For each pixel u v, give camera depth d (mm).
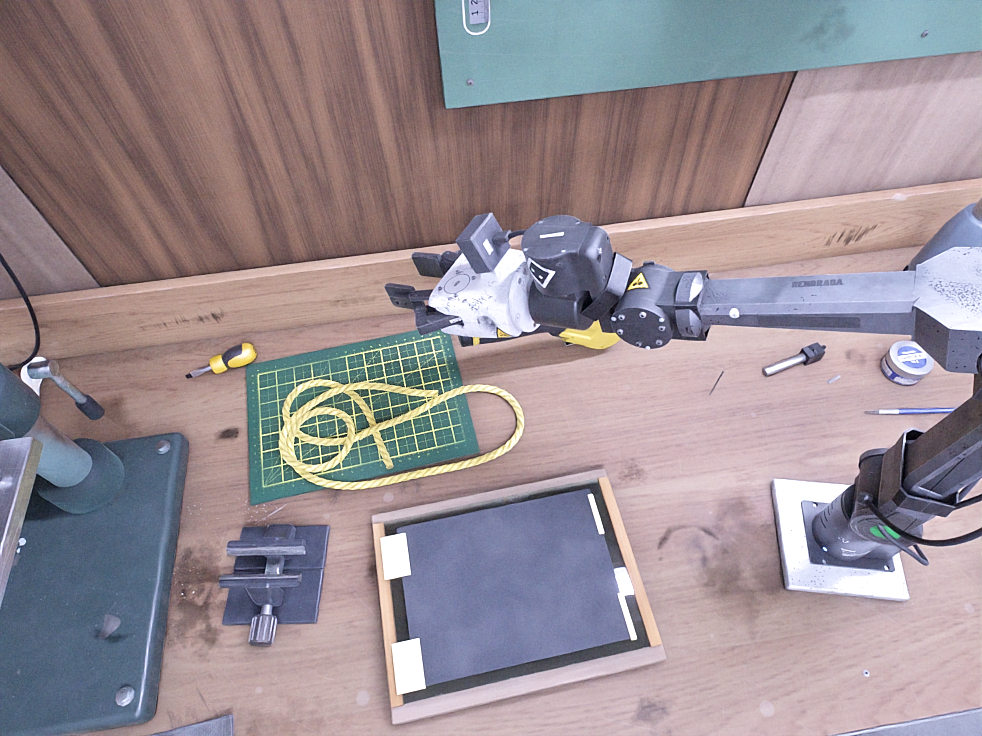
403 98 704
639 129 788
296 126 712
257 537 726
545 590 720
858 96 797
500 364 926
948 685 686
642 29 664
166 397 904
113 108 663
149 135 694
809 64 730
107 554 746
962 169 936
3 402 613
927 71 782
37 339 875
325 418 876
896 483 603
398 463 837
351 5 615
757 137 827
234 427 876
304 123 711
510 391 900
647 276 564
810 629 720
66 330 896
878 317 460
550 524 762
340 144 740
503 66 675
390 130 735
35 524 767
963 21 715
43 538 757
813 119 816
